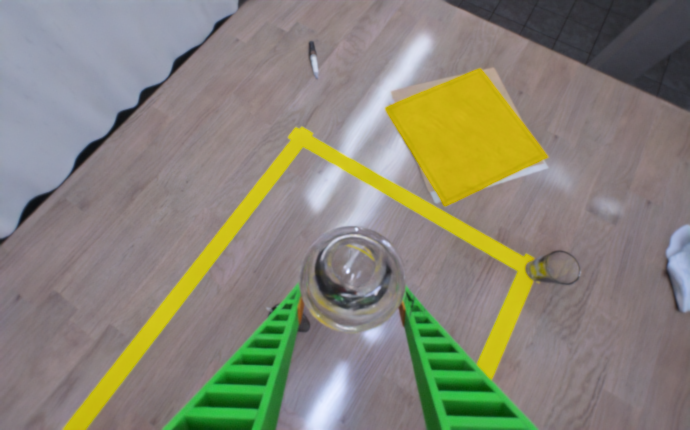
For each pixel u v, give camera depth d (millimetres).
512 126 549
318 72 588
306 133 545
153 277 464
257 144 537
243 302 454
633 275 470
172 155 530
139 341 436
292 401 414
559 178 521
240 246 480
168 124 549
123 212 496
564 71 592
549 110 564
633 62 914
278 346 132
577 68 595
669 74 1555
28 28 387
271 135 543
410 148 533
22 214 573
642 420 410
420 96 568
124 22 466
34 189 489
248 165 524
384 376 424
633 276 470
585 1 1713
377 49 606
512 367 429
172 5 521
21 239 481
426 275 468
